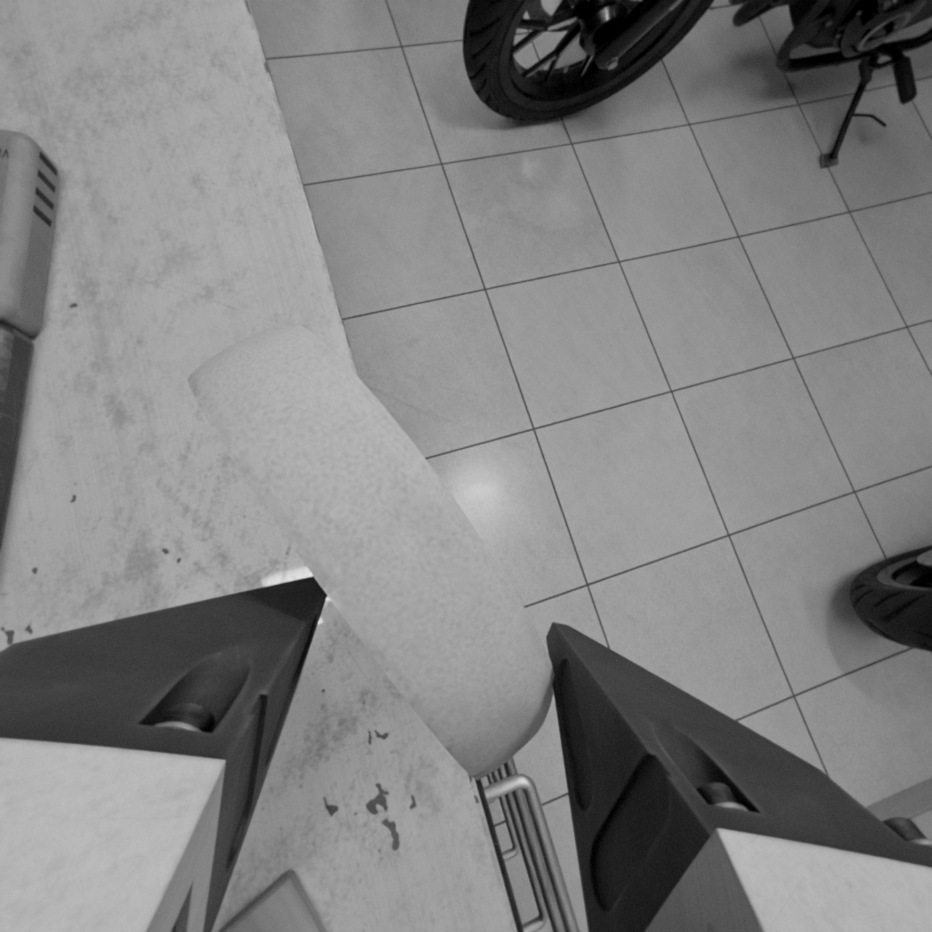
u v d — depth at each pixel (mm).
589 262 1412
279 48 1419
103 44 352
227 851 63
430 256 1345
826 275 1521
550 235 1413
